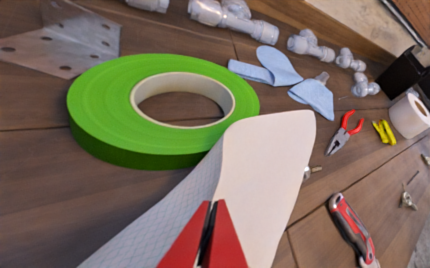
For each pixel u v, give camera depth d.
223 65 0.284
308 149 0.260
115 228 0.134
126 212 0.141
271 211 0.194
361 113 0.512
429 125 0.602
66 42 0.172
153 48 0.226
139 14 0.239
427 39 1.057
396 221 0.350
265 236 0.179
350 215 0.262
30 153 0.128
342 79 0.556
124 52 0.202
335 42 0.683
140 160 0.149
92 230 0.127
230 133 0.187
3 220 0.109
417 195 0.462
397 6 0.681
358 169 0.362
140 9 0.244
